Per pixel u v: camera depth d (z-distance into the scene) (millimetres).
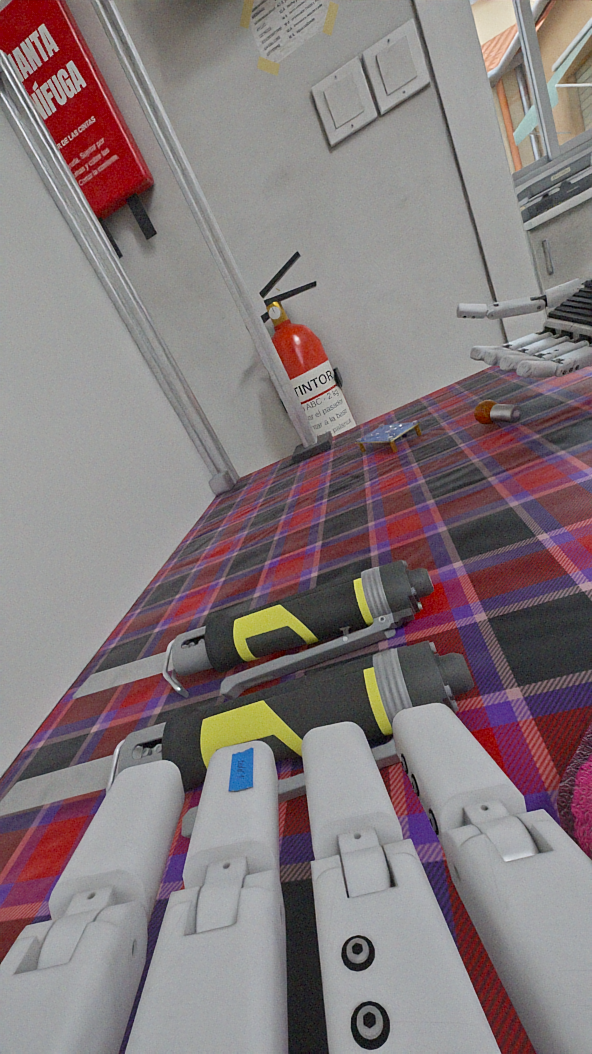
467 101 692
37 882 183
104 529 426
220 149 758
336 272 819
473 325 832
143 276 857
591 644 163
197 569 430
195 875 65
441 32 662
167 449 598
